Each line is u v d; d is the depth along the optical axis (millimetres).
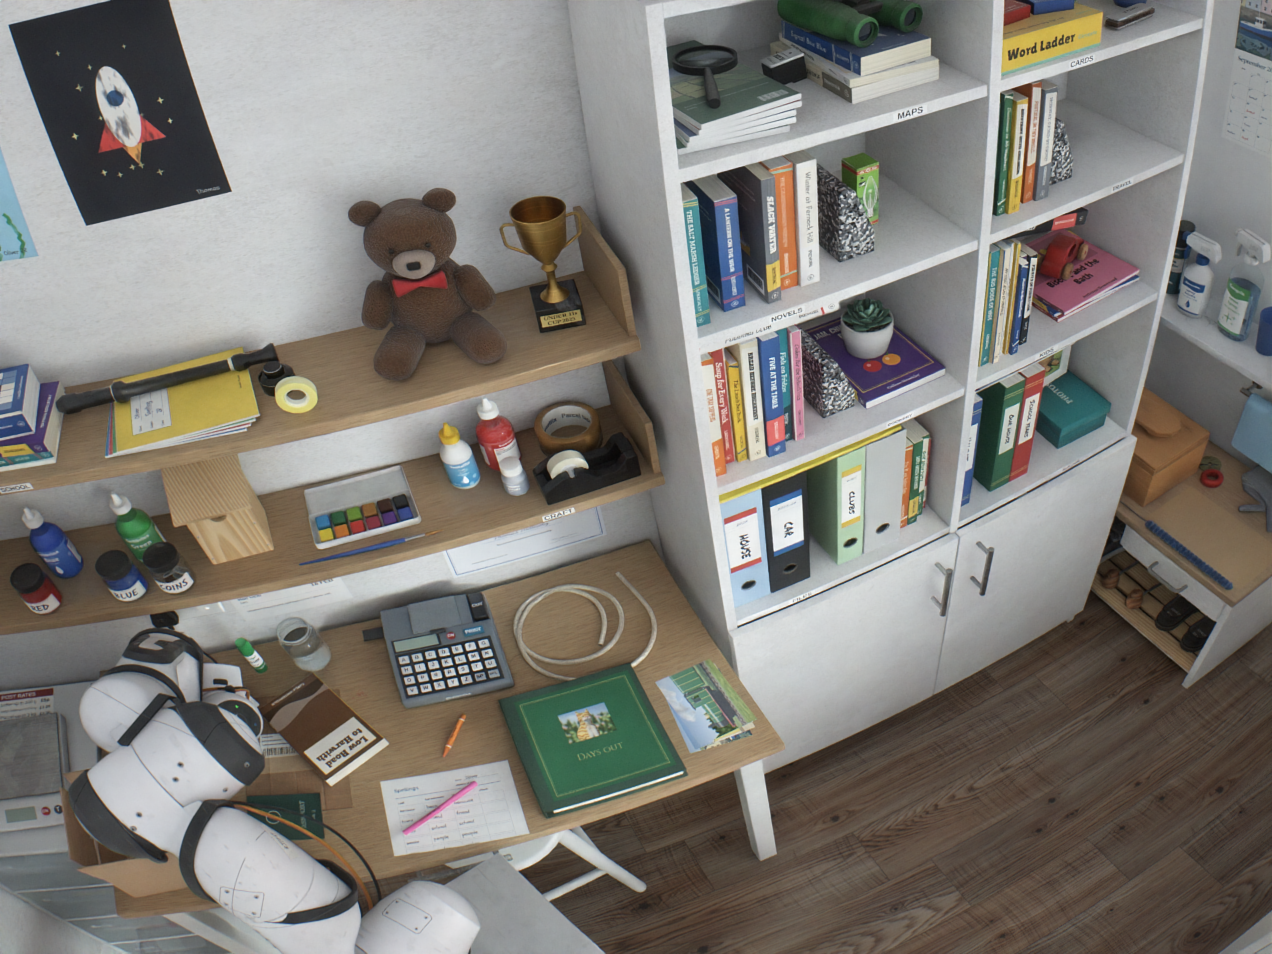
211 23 1030
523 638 1343
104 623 1127
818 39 1225
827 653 1452
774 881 1320
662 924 1214
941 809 1473
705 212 1130
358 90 1141
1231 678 1687
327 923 504
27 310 986
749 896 1284
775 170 1131
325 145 1139
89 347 1040
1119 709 1669
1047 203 1361
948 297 1380
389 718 1148
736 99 1101
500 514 1220
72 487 1062
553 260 1211
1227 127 1888
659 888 1302
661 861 1371
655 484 1302
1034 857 1318
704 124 1042
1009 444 1549
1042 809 1437
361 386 1099
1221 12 1856
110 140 1000
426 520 1198
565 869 1338
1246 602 1593
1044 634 1929
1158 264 1562
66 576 969
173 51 1015
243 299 1134
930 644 1617
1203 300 1905
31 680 1072
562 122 1287
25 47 921
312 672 1218
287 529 1151
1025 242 1769
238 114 1074
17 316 980
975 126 1242
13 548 1003
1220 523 1754
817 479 1426
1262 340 1763
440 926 584
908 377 1392
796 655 1410
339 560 1105
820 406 1336
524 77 1243
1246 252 1887
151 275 1064
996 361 1433
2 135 929
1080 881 1239
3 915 683
